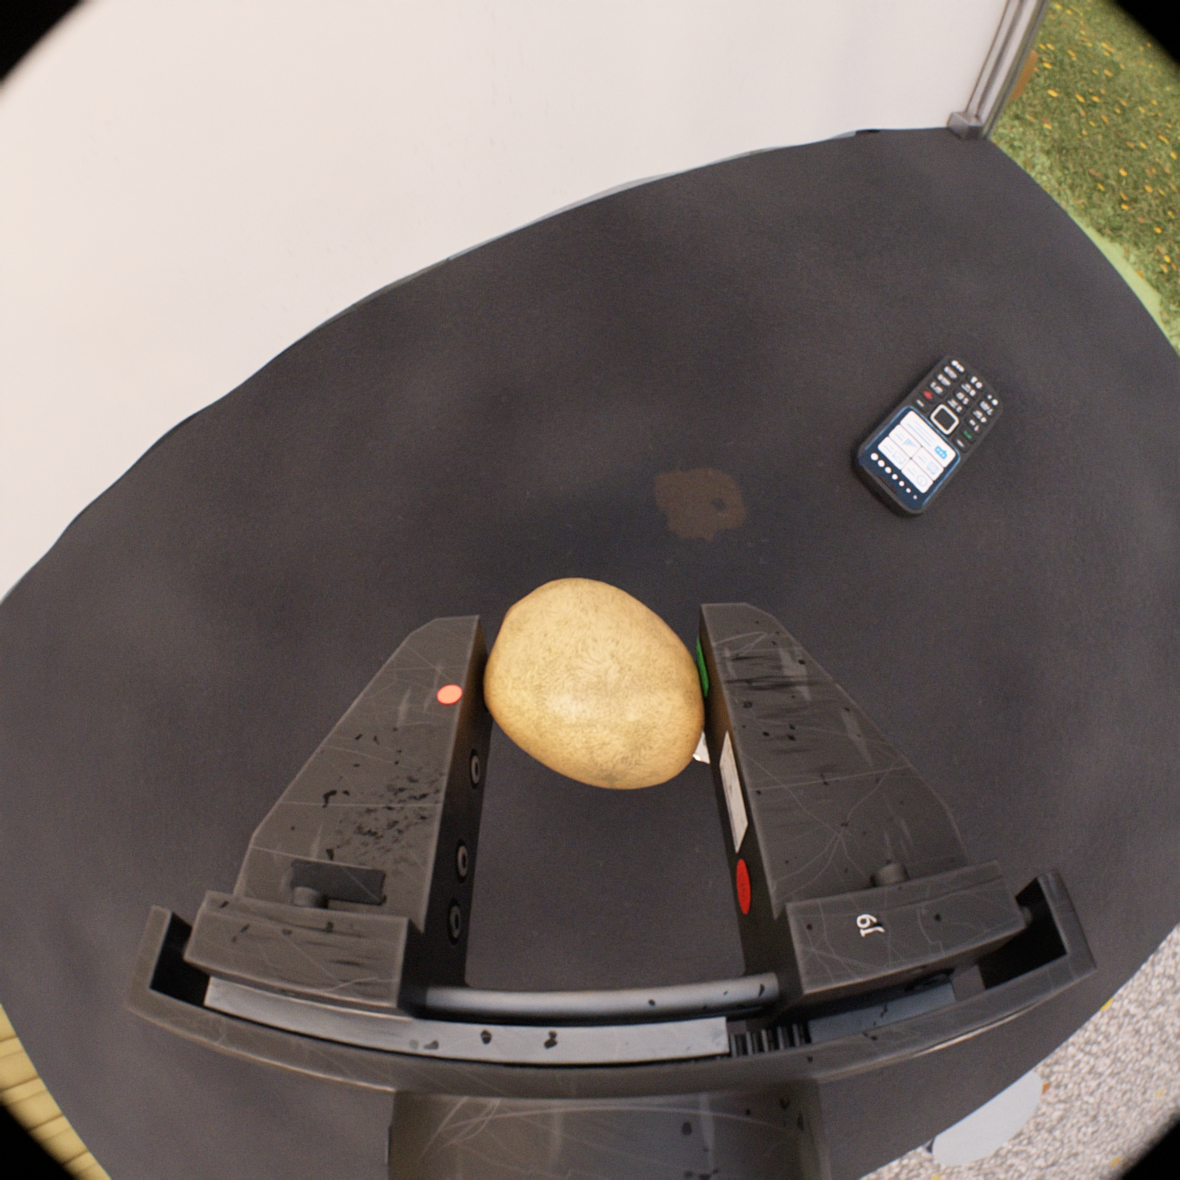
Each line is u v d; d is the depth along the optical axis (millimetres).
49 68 84
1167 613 292
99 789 327
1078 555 309
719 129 367
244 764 323
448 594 336
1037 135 1388
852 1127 240
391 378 373
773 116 367
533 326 372
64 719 342
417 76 236
